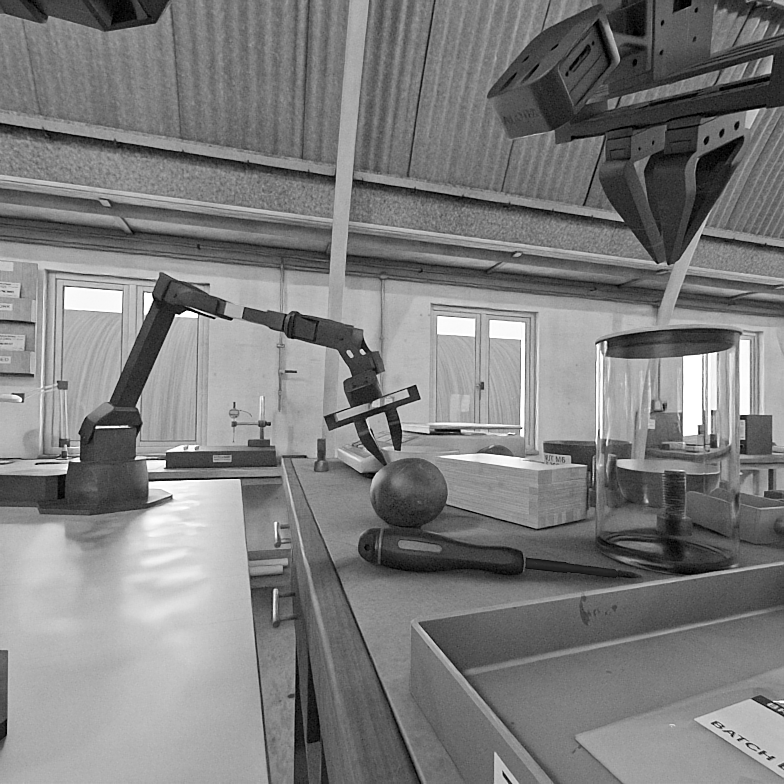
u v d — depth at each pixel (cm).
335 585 28.4
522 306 333.5
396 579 29.7
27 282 243.4
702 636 21.7
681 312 374.5
